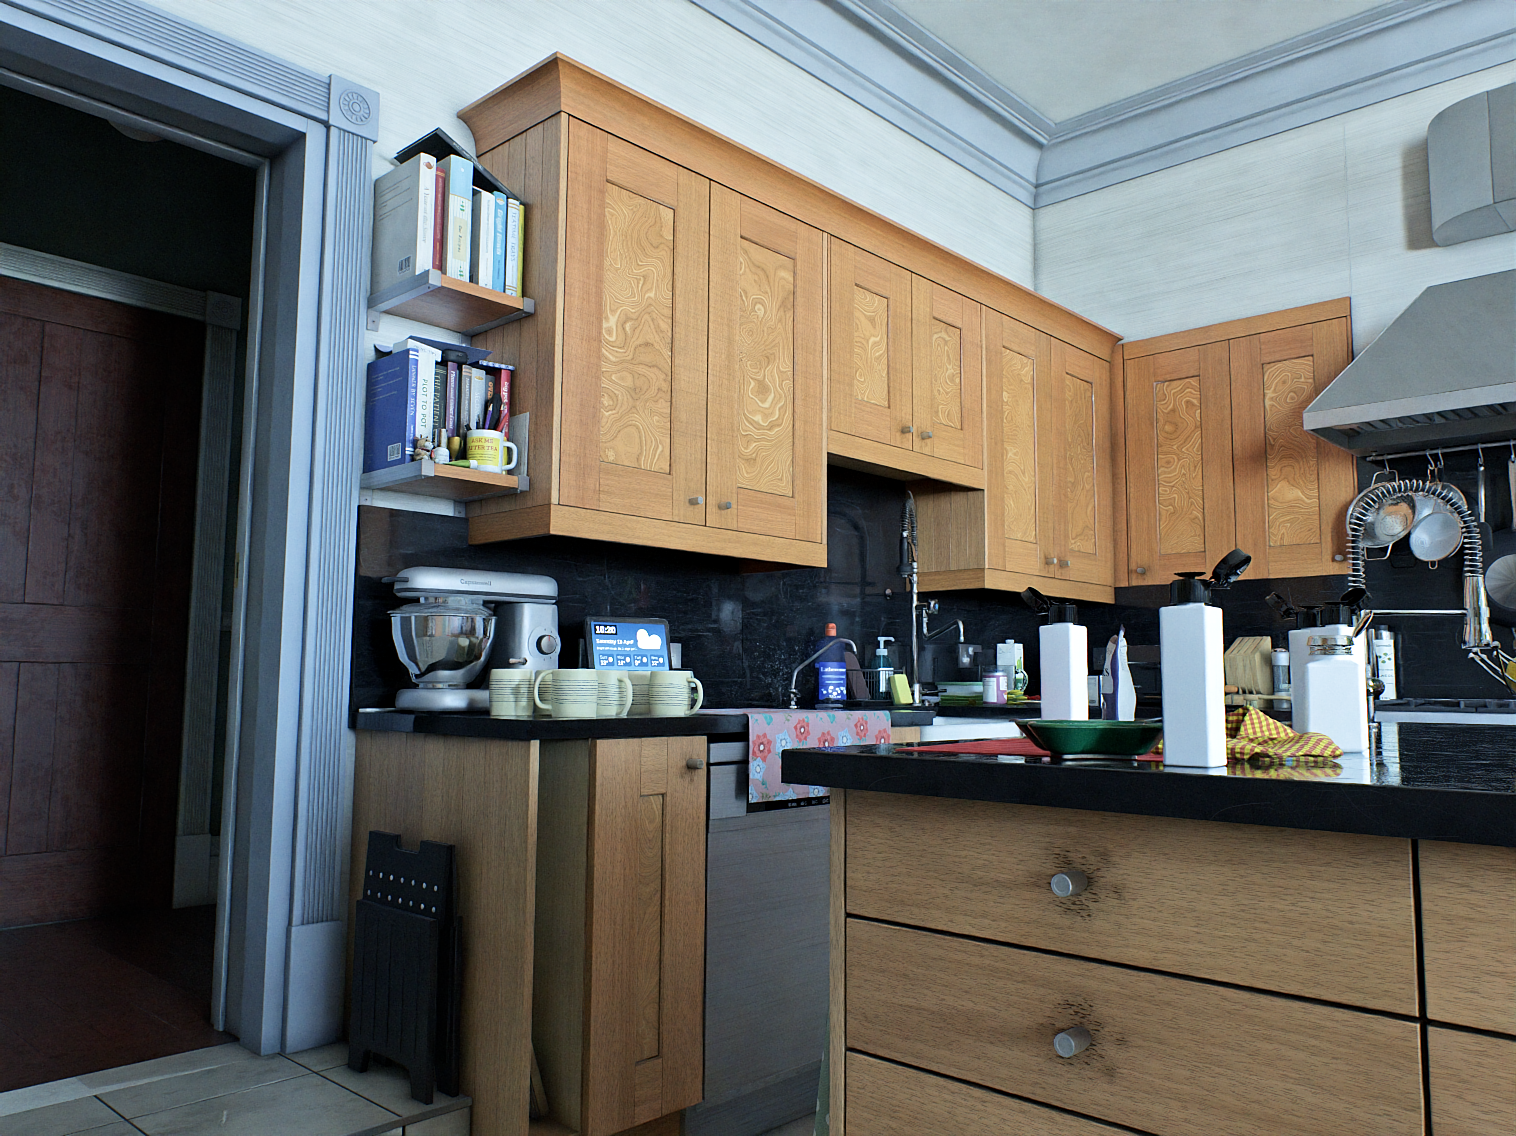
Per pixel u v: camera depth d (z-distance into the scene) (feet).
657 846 7.350
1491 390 10.271
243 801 8.095
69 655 11.689
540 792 7.353
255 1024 7.548
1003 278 12.537
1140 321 14.618
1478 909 2.551
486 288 8.128
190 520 12.643
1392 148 12.723
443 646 7.697
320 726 7.849
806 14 12.111
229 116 7.864
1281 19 12.448
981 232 14.789
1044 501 13.297
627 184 8.816
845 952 3.762
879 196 13.175
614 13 10.331
